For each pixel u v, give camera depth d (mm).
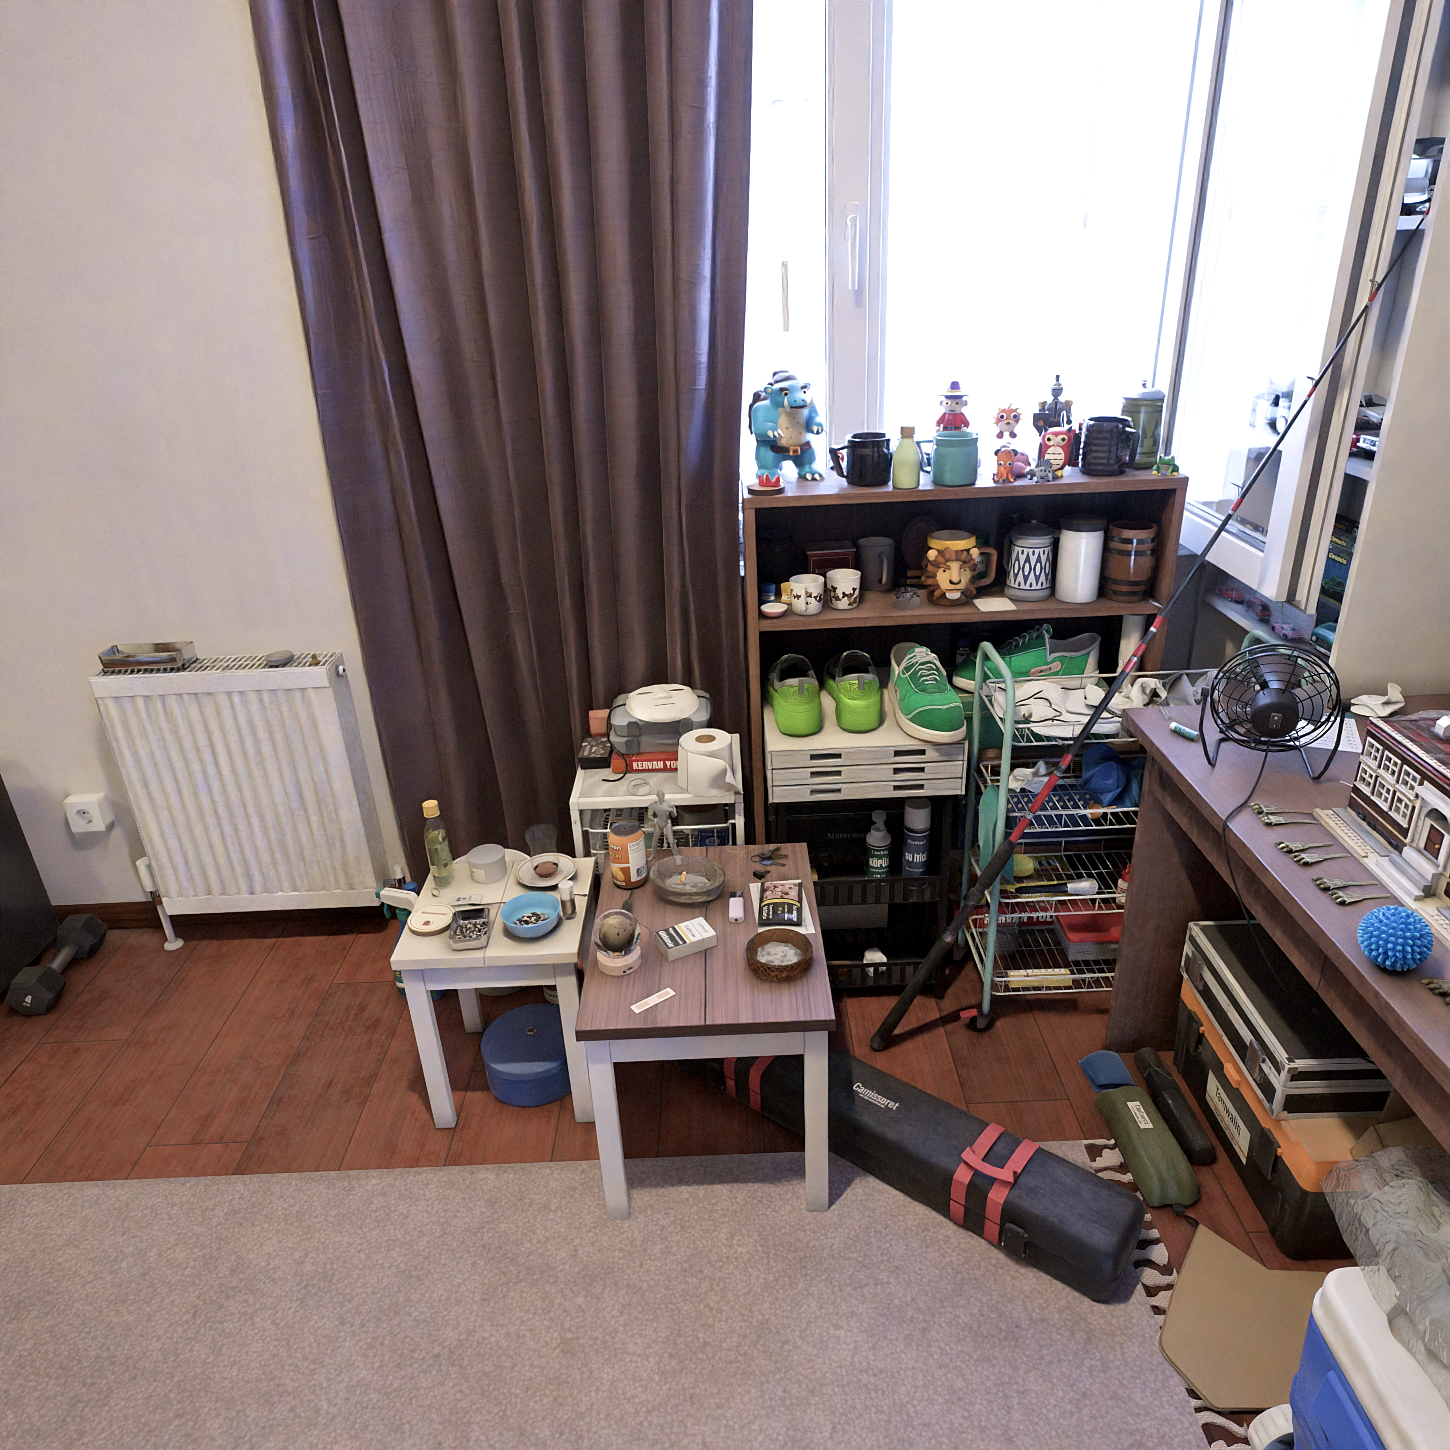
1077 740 1779
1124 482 1845
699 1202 1727
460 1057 2078
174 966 2395
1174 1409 1390
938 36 3291
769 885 1827
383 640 2195
